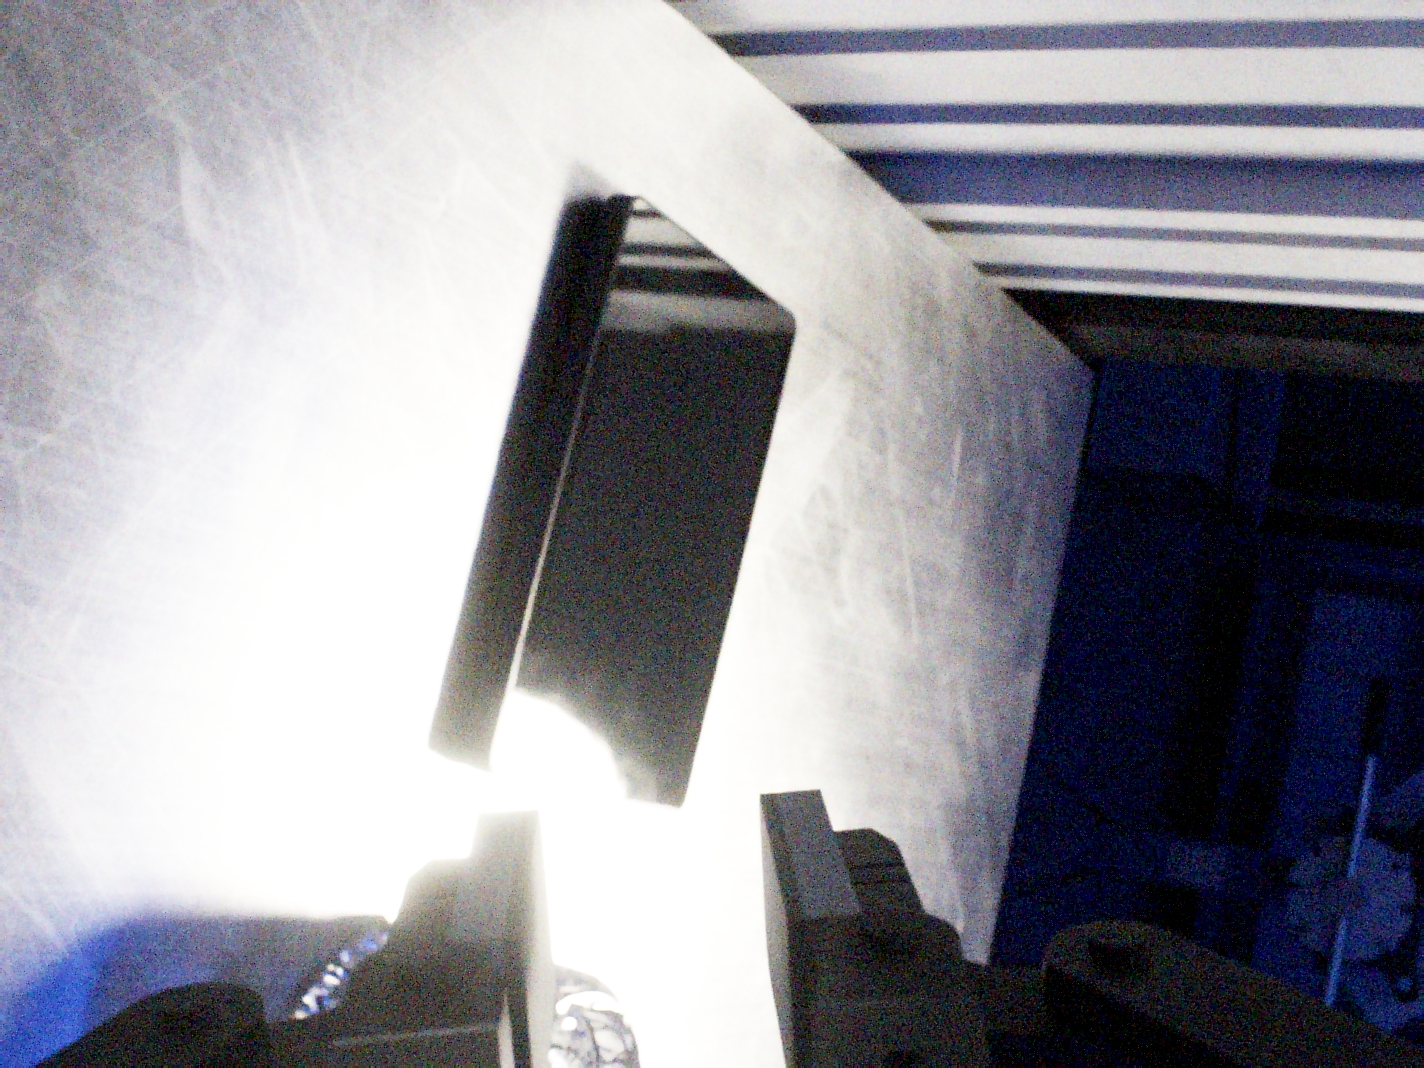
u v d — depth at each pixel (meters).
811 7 0.748
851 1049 0.117
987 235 1.069
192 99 0.530
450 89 0.632
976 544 1.106
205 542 0.557
